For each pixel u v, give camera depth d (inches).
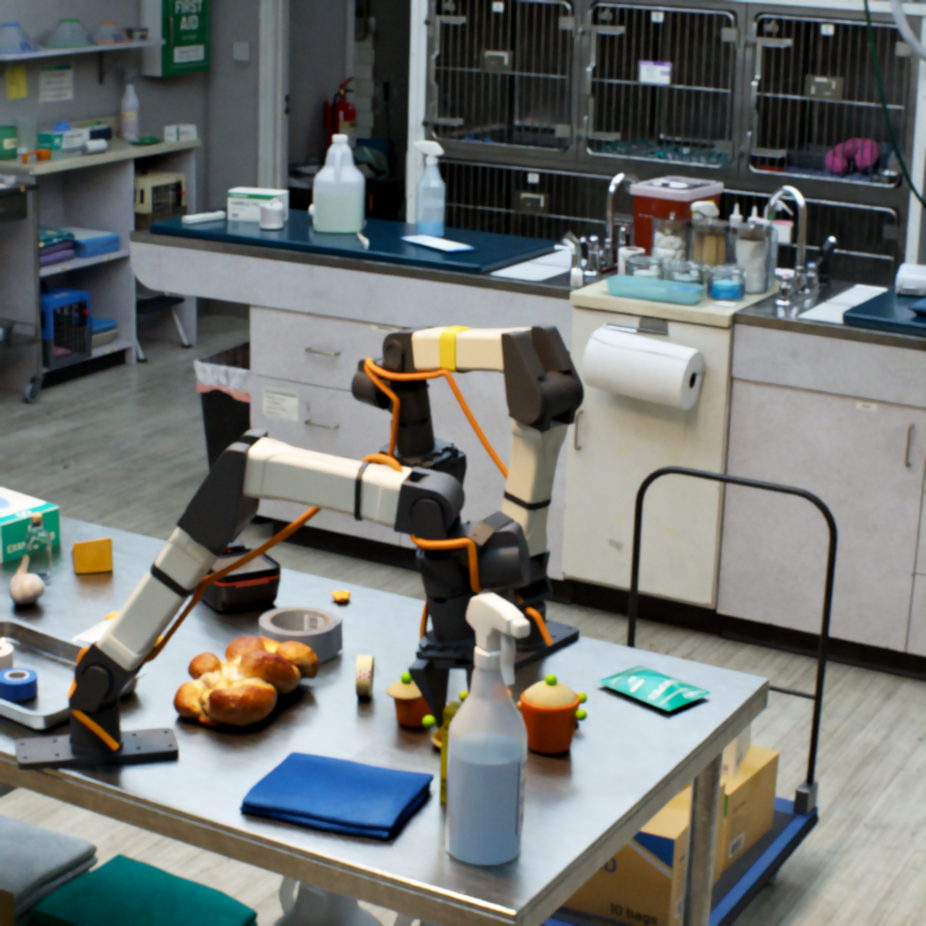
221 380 230.61
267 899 147.13
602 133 270.13
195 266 223.77
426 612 85.74
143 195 320.81
